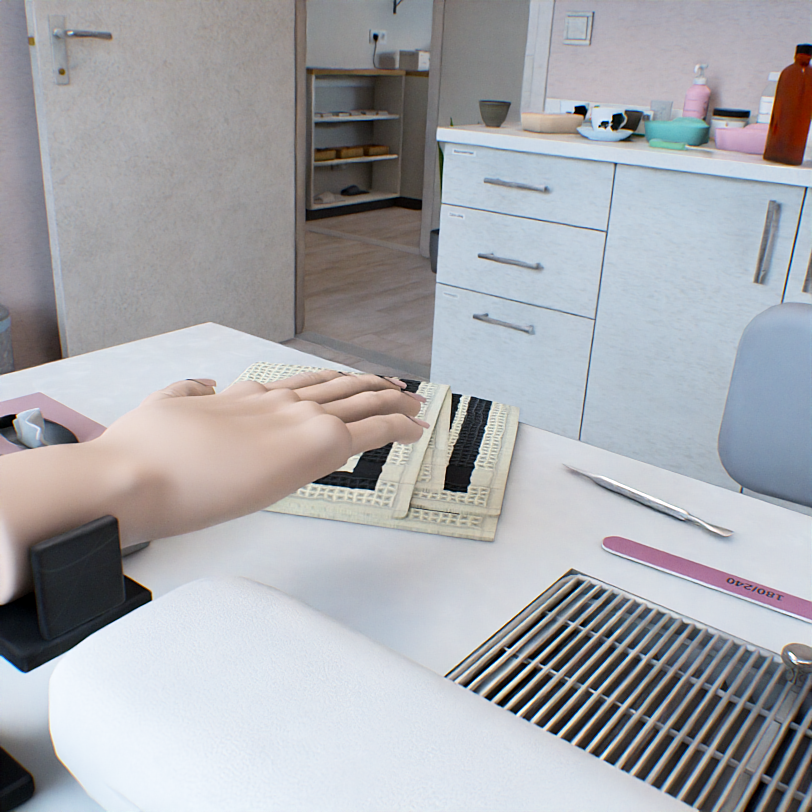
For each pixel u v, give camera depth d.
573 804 0.229
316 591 0.479
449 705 0.262
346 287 4.125
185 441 0.366
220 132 2.829
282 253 3.193
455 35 4.336
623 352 1.990
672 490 0.612
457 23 4.312
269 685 0.265
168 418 0.377
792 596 0.491
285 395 0.441
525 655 0.438
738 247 1.771
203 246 2.899
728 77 2.169
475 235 2.148
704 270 1.826
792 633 0.464
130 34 2.490
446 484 0.592
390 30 6.011
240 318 3.116
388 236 5.269
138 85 2.553
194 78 2.697
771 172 1.667
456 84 4.407
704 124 2.025
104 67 2.455
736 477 0.915
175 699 0.258
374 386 0.494
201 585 0.314
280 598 0.309
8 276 2.564
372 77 5.953
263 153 2.995
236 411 0.415
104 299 2.656
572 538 0.545
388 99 5.977
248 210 3.011
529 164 2.007
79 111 2.432
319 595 0.476
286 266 3.227
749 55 2.126
